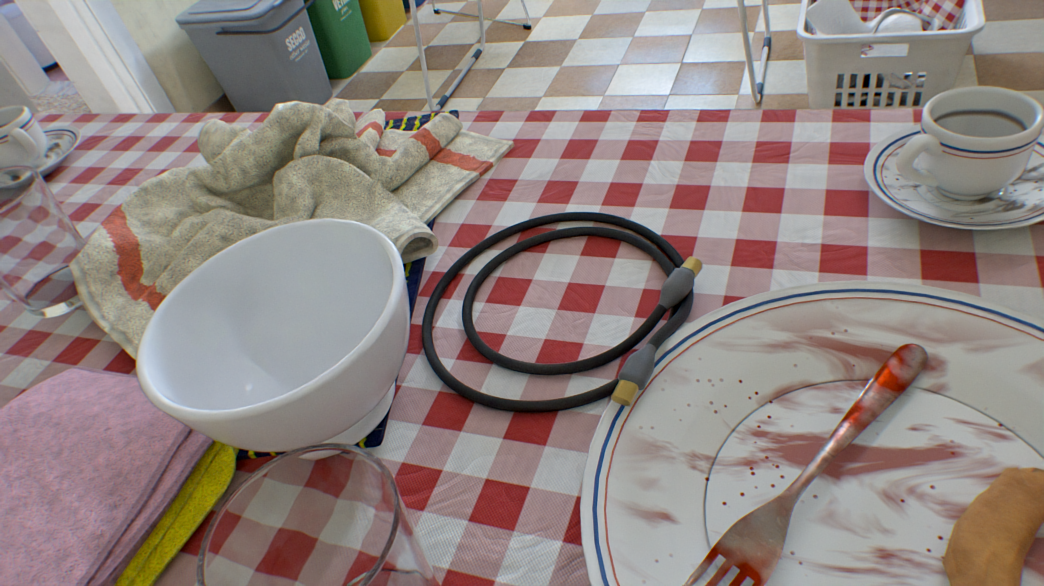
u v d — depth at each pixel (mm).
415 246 508
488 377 419
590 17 2643
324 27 2506
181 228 531
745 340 379
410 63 2646
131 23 2215
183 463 387
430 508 362
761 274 438
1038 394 328
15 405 435
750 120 562
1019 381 334
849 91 1809
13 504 384
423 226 495
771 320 384
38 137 724
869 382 350
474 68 2512
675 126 576
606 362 406
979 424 333
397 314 350
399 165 557
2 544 366
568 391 400
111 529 360
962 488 312
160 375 359
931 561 293
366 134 596
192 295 397
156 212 589
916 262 421
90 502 374
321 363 422
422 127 595
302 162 532
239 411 315
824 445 324
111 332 499
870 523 309
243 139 548
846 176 490
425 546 348
